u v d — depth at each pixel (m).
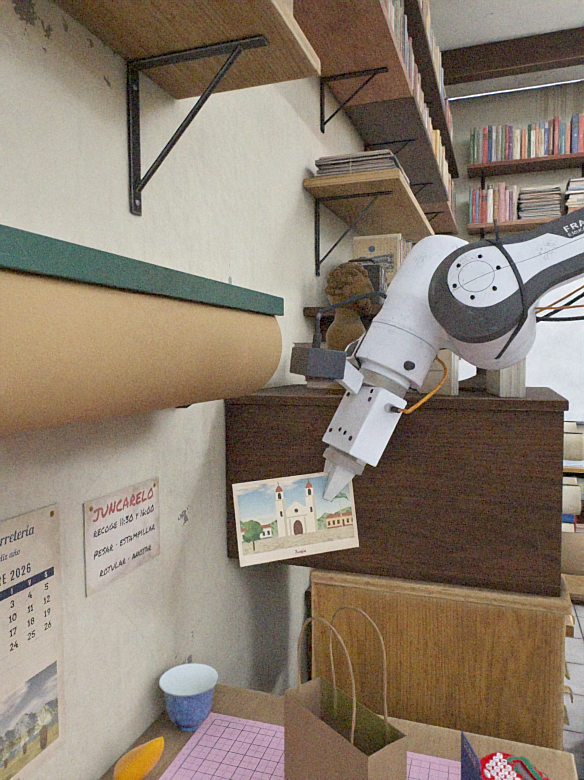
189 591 1.034
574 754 2.188
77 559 0.757
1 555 0.637
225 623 1.173
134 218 0.864
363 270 1.110
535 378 3.882
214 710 0.955
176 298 0.619
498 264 0.563
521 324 0.574
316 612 1.104
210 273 1.092
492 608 0.997
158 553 0.931
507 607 0.989
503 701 1.000
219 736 0.886
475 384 1.177
